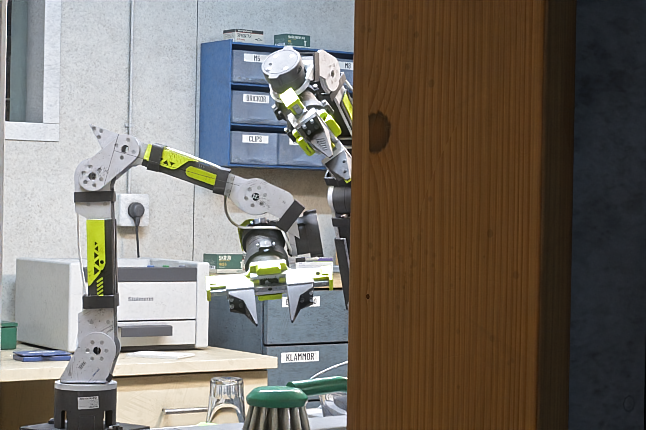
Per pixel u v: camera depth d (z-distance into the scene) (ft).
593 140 2.168
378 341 2.379
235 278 7.710
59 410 7.853
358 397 2.419
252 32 13.880
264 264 7.672
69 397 7.815
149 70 13.730
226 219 14.192
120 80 13.573
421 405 2.292
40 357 11.334
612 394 2.196
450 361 2.240
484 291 2.182
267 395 4.490
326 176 8.651
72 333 11.881
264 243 7.758
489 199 2.176
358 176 2.426
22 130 13.053
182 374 11.645
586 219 2.163
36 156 13.141
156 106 13.774
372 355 2.391
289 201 7.850
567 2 2.111
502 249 2.153
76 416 7.805
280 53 7.935
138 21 13.663
